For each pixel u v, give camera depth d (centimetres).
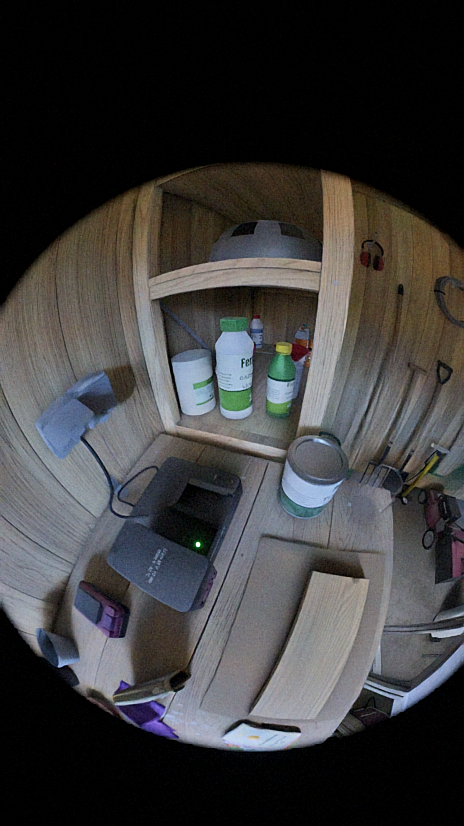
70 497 23.8
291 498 31.8
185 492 30.9
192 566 17.6
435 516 102.5
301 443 31.4
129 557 17.1
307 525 33.7
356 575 26.0
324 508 34.3
